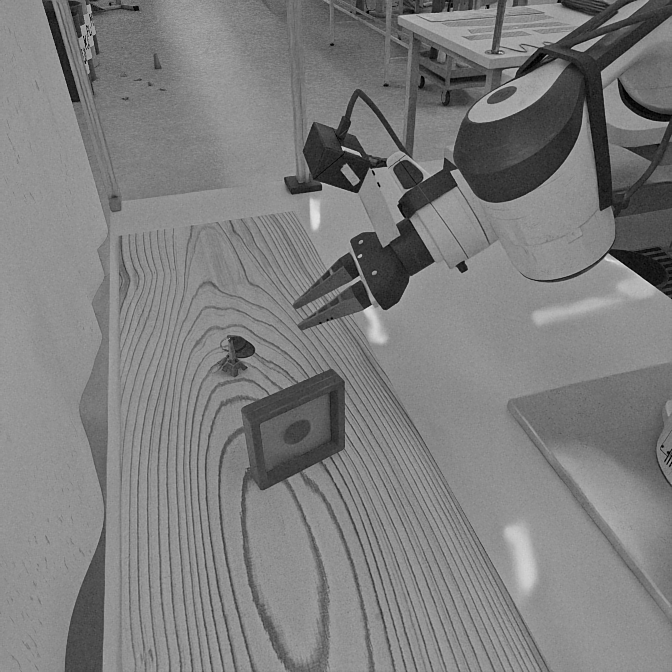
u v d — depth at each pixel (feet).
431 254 1.932
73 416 1.671
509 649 1.395
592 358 2.253
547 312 2.498
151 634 1.435
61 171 2.377
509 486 1.780
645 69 1.708
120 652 1.413
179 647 1.409
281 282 2.699
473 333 2.388
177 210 3.340
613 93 5.095
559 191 1.473
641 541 1.580
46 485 1.376
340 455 1.872
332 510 1.708
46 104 2.272
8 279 1.303
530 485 1.782
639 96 1.856
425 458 1.858
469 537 1.632
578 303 2.548
